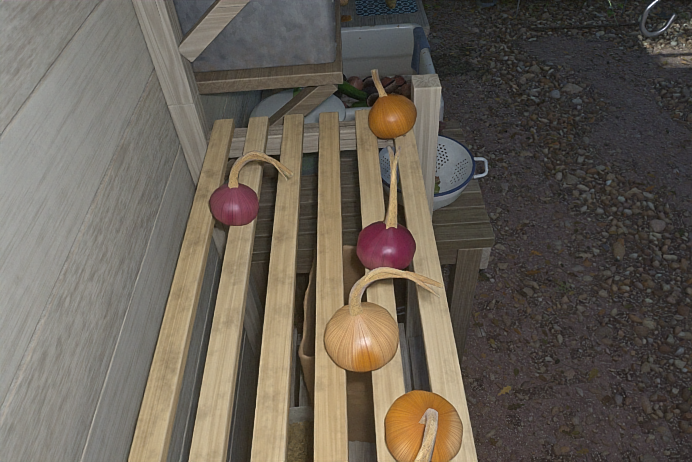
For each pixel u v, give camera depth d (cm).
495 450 176.6
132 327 69.4
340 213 75.1
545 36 377.1
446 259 133.6
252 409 136.4
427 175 98.9
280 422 54.0
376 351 53.6
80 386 55.4
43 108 51.8
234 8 76.0
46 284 50.7
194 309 65.7
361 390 100.8
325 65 96.8
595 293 219.7
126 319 67.8
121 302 66.4
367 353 53.5
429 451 39.5
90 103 61.5
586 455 173.6
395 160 63.0
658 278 223.4
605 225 245.4
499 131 300.5
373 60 213.1
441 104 164.7
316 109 139.9
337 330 54.9
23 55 48.9
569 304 216.2
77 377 55.0
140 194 74.3
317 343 60.4
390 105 82.5
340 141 93.5
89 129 60.9
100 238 62.0
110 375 62.5
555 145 288.5
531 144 292.0
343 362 54.4
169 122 87.8
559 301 217.5
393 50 210.3
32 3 50.7
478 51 367.5
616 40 368.4
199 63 95.8
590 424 180.9
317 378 57.3
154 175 80.0
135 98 74.6
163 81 83.3
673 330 206.0
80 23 59.9
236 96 141.1
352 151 153.6
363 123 90.2
